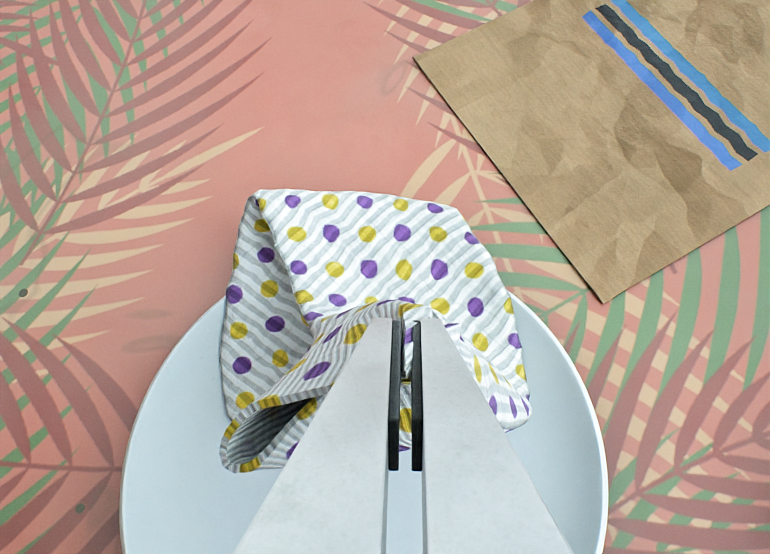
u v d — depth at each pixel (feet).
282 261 0.829
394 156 0.979
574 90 1.013
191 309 0.885
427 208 0.849
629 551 0.733
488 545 0.292
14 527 0.773
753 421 0.788
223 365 0.806
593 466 0.724
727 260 0.881
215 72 1.067
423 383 0.403
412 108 1.017
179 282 0.904
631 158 0.954
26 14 1.144
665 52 1.038
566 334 0.846
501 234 0.914
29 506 0.783
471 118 0.998
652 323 0.848
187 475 0.762
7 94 1.066
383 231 0.821
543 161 0.959
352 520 0.305
